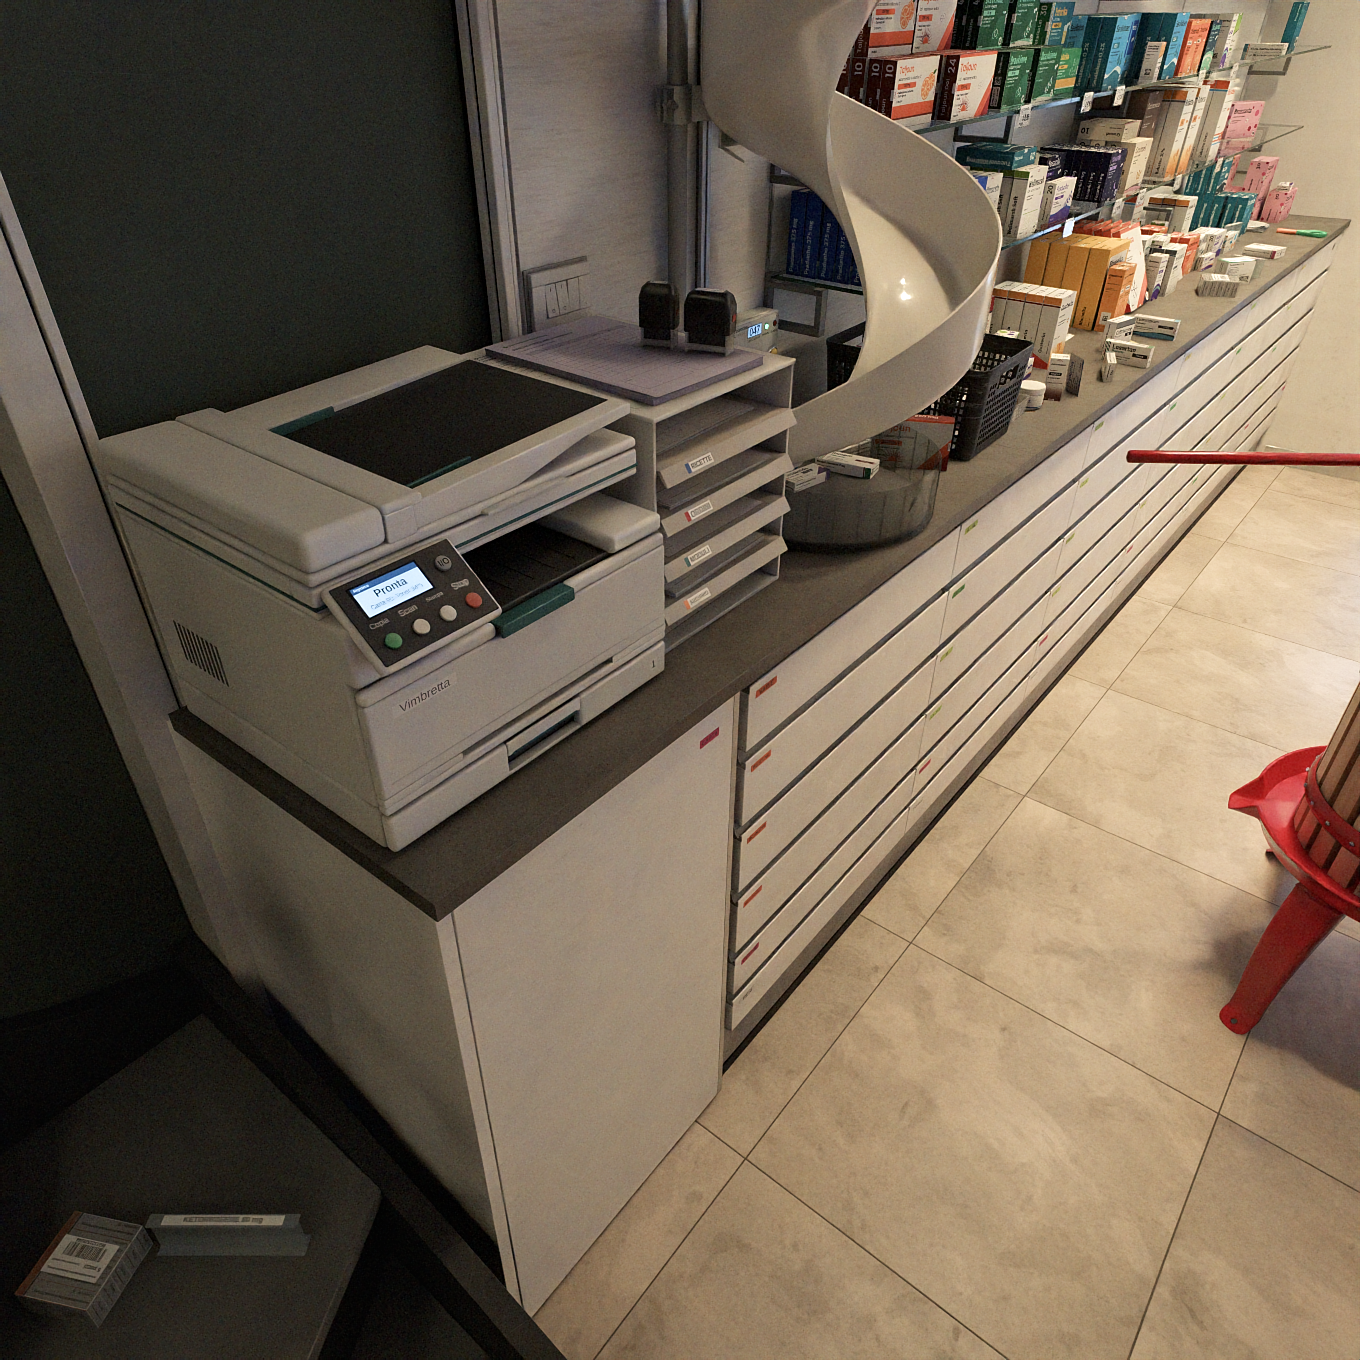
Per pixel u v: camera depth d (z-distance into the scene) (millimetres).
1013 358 1785
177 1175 1282
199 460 936
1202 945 2079
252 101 1039
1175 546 3563
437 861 976
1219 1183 1668
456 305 1326
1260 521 3755
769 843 1548
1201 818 2399
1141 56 2382
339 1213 1241
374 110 1144
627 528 1086
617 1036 1367
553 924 1128
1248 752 2609
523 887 1053
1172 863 2273
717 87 1283
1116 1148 1714
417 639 854
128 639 1134
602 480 1070
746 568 1351
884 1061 1846
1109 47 2110
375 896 1029
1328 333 3907
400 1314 1323
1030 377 2231
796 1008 1941
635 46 1372
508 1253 1345
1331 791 1785
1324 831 1805
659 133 1465
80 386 1007
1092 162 2368
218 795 1211
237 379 1129
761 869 1560
